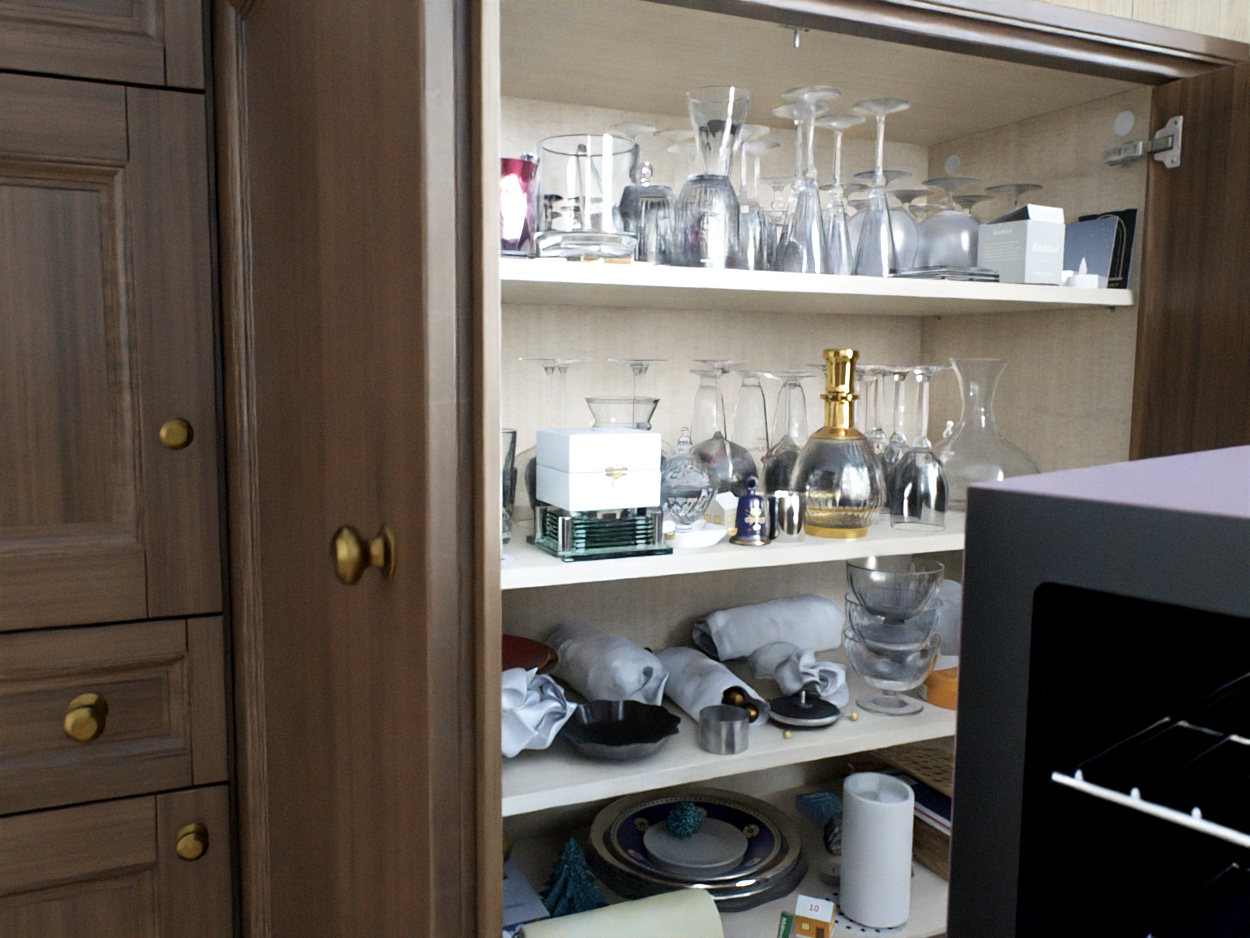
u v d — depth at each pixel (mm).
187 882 886
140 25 814
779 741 1207
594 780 1091
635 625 1567
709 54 1199
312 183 593
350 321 530
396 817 450
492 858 411
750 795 1687
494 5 376
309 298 614
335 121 539
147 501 842
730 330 1582
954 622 1493
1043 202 1480
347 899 595
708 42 1154
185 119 825
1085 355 1421
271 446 749
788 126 1567
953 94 1370
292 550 696
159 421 840
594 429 1137
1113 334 1377
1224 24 1322
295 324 654
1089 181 1404
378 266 437
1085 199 1412
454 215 387
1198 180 1238
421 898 422
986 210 1585
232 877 903
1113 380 1379
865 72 1269
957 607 1505
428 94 377
